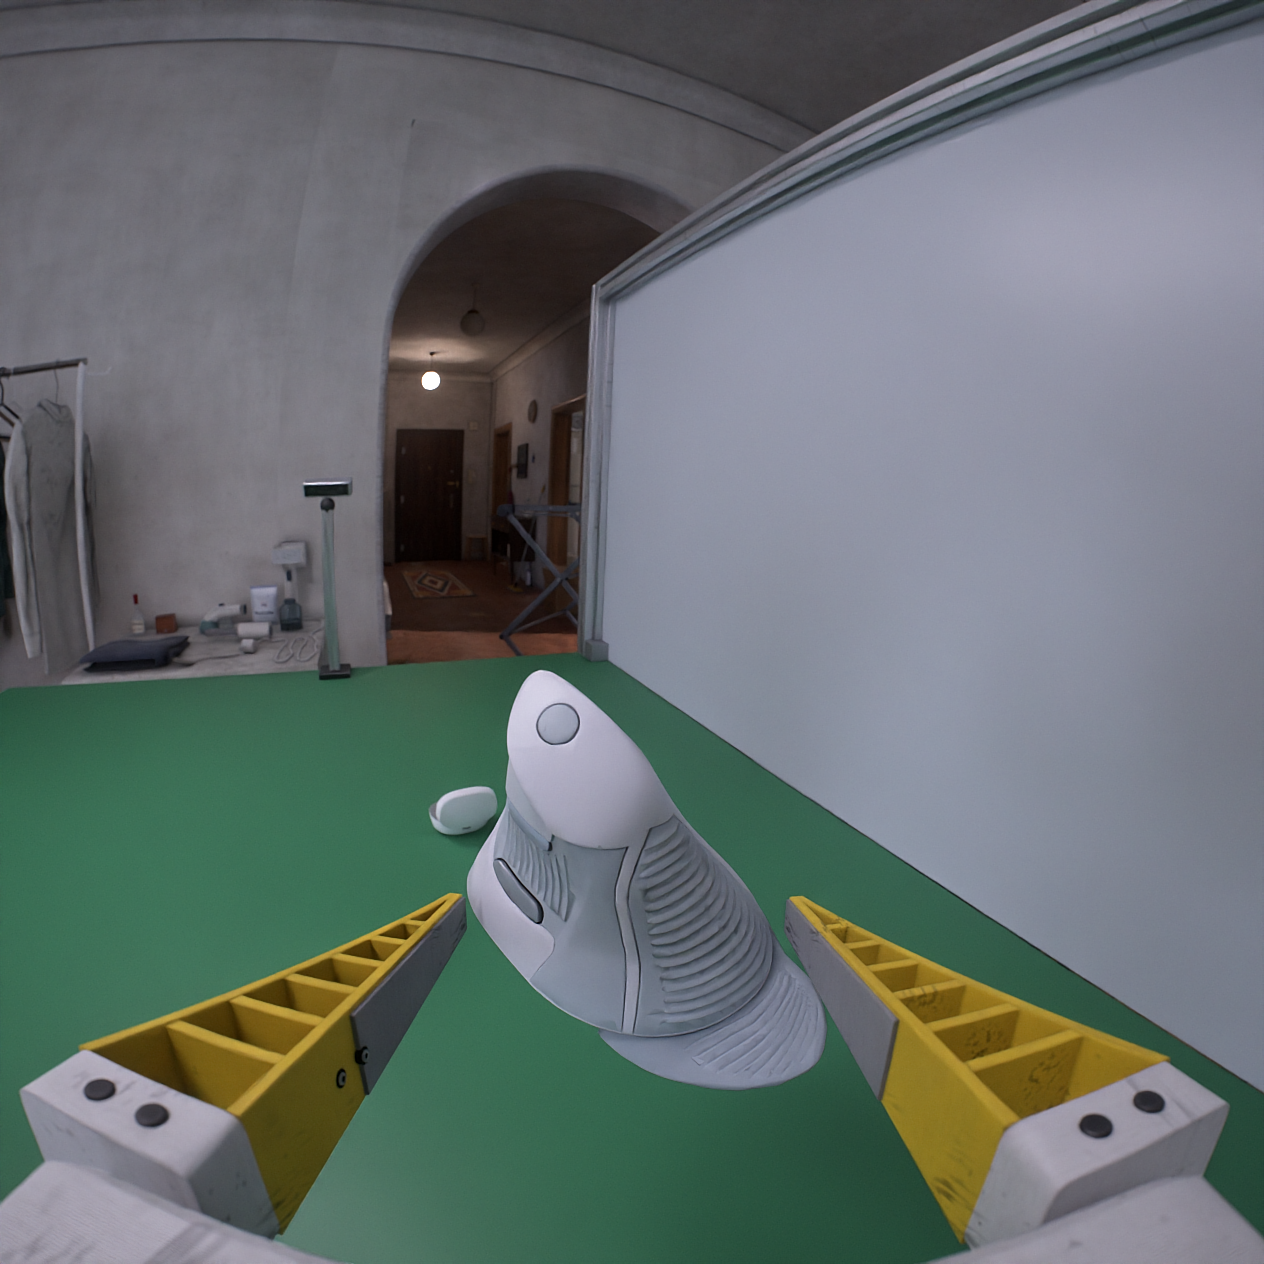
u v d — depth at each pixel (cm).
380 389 174.4
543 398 666.7
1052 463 36.4
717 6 128.9
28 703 69.6
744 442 74.2
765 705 73.9
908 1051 7.2
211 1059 5.8
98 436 134.0
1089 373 31.9
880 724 55.9
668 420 92.0
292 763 66.6
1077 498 34.8
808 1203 19.9
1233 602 24.0
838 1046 31.0
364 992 8.6
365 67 134.7
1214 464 24.2
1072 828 35.5
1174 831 27.4
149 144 111.3
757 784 69.8
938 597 48.6
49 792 47.7
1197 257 21.5
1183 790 27.1
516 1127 25.1
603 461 114.1
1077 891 34.3
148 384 138.3
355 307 163.2
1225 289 20.5
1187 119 18.1
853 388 55.5
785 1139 24.2
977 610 44.7
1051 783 37.7
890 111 38.6
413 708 88.8
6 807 42.2
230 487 160.0
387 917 42.4
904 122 37.5
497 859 15.1
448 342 670.4
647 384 97.6
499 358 774.8
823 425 60.5
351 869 48.0
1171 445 27.0
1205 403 24.0
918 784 51.2
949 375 44.3
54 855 38.0
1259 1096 16.2
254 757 66.6
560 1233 18.6
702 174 200.2
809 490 63.8
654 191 196.7
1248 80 13.3
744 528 75.9
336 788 62.2
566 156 176.5
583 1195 21.0
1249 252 18.1
